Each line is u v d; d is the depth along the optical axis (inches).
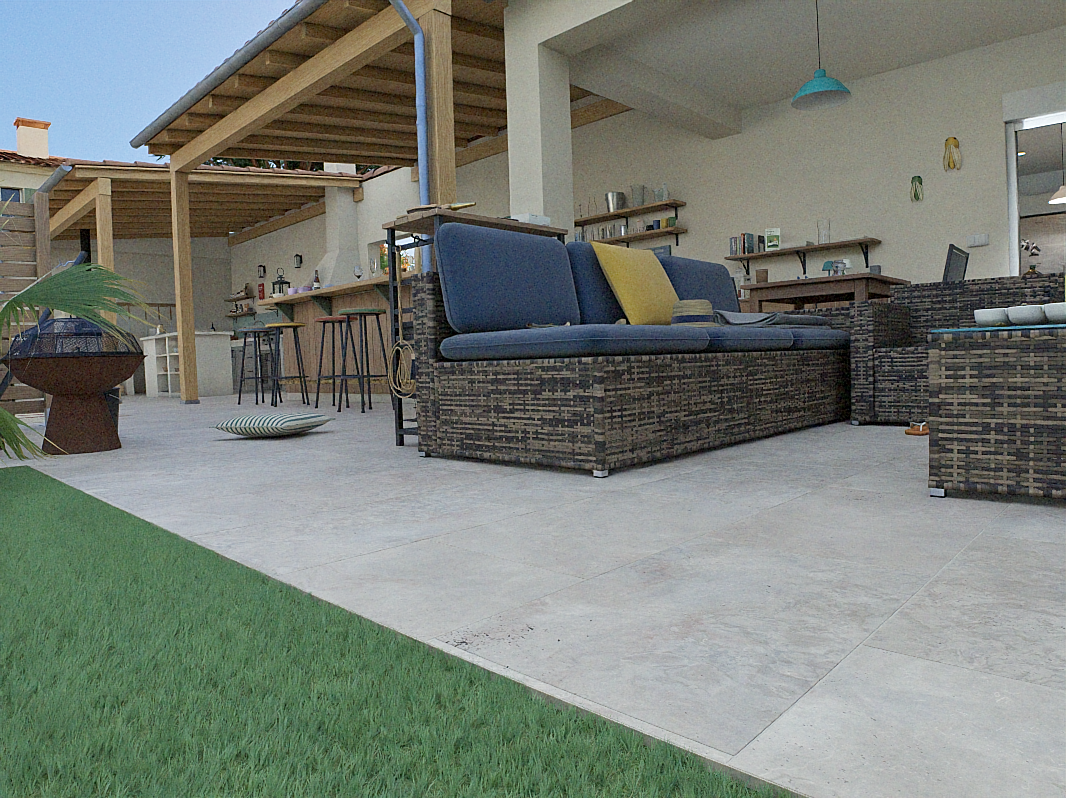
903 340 133.70
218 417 202.06
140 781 22.55
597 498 66.49
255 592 41.39
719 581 40.70
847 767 21.58
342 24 194.53
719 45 194.26
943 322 133.22
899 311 131.19
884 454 86.85
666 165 272.30
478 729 26.00
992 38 189.08
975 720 23.80
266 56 206.50
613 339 78.53
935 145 205.64
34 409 185.17
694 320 104.76
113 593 41.92
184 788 22.00
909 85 209.32
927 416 113.44
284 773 23.08
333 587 42.03
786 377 110.45
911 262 212.95
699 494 66.52
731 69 211.35
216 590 42.35
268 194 427.36
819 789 20.54
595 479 77.02
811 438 105.80
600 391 76.94
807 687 27.13
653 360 84.11
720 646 31.51
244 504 69.00
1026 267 319.84
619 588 40.20
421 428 99.64
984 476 57.75
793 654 30.25
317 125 289.84
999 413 56.71
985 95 195.14
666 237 274.51
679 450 88.36
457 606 38.15
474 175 349.91
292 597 41.00
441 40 167.06
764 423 105.24
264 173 373.43
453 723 26.26
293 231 483.19
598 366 76.74
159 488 79.92
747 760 22.33
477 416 91.07
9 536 57.99
